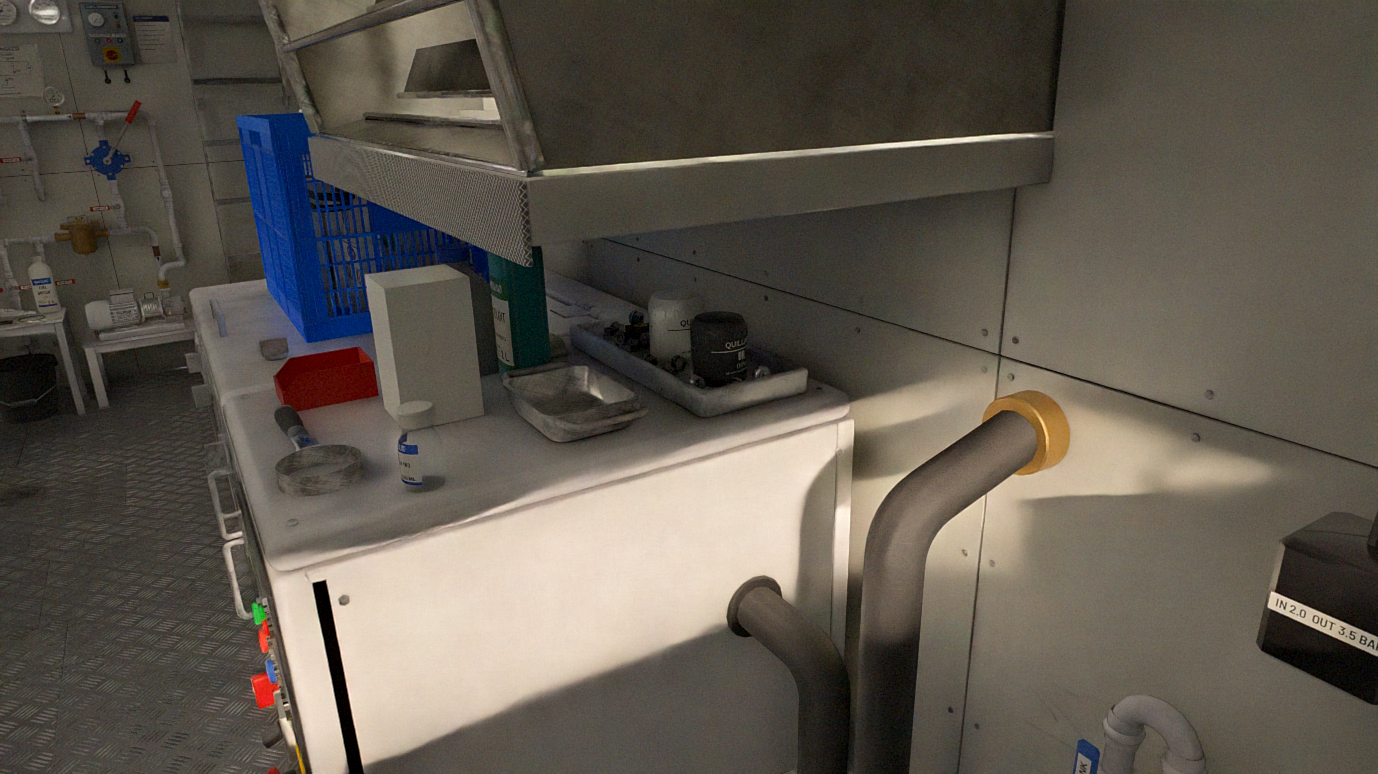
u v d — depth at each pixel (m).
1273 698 0.815
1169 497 0.868
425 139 0.935
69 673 2.161
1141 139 0.821
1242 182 0.752
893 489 0.912
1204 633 0.863
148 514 2.986
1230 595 0.833
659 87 0.653
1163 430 0.860
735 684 1.217
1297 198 0.717
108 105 4.131
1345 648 0.619
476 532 0.939
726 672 1.201
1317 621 0.632
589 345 1.359
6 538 2.844
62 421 3.879
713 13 0.660
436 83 1.249
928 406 1.133
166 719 1.994
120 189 4.248
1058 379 0.954
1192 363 0.821
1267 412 0.771
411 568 0.910
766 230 1.359
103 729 1.965
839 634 1.307
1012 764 1.127
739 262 1.440
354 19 0.852
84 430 3.764
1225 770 0.871
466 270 1.303
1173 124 0.793
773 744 1.296
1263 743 0.832
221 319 1.534
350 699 0.914
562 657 1.045
